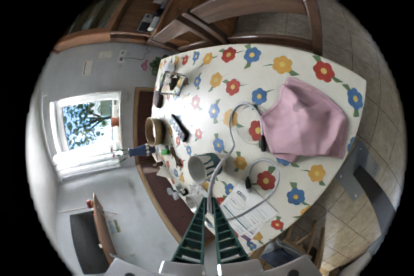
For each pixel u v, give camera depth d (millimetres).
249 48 240
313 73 156
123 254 433
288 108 211
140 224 745
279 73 210
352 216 397
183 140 486
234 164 344
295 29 512
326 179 173
